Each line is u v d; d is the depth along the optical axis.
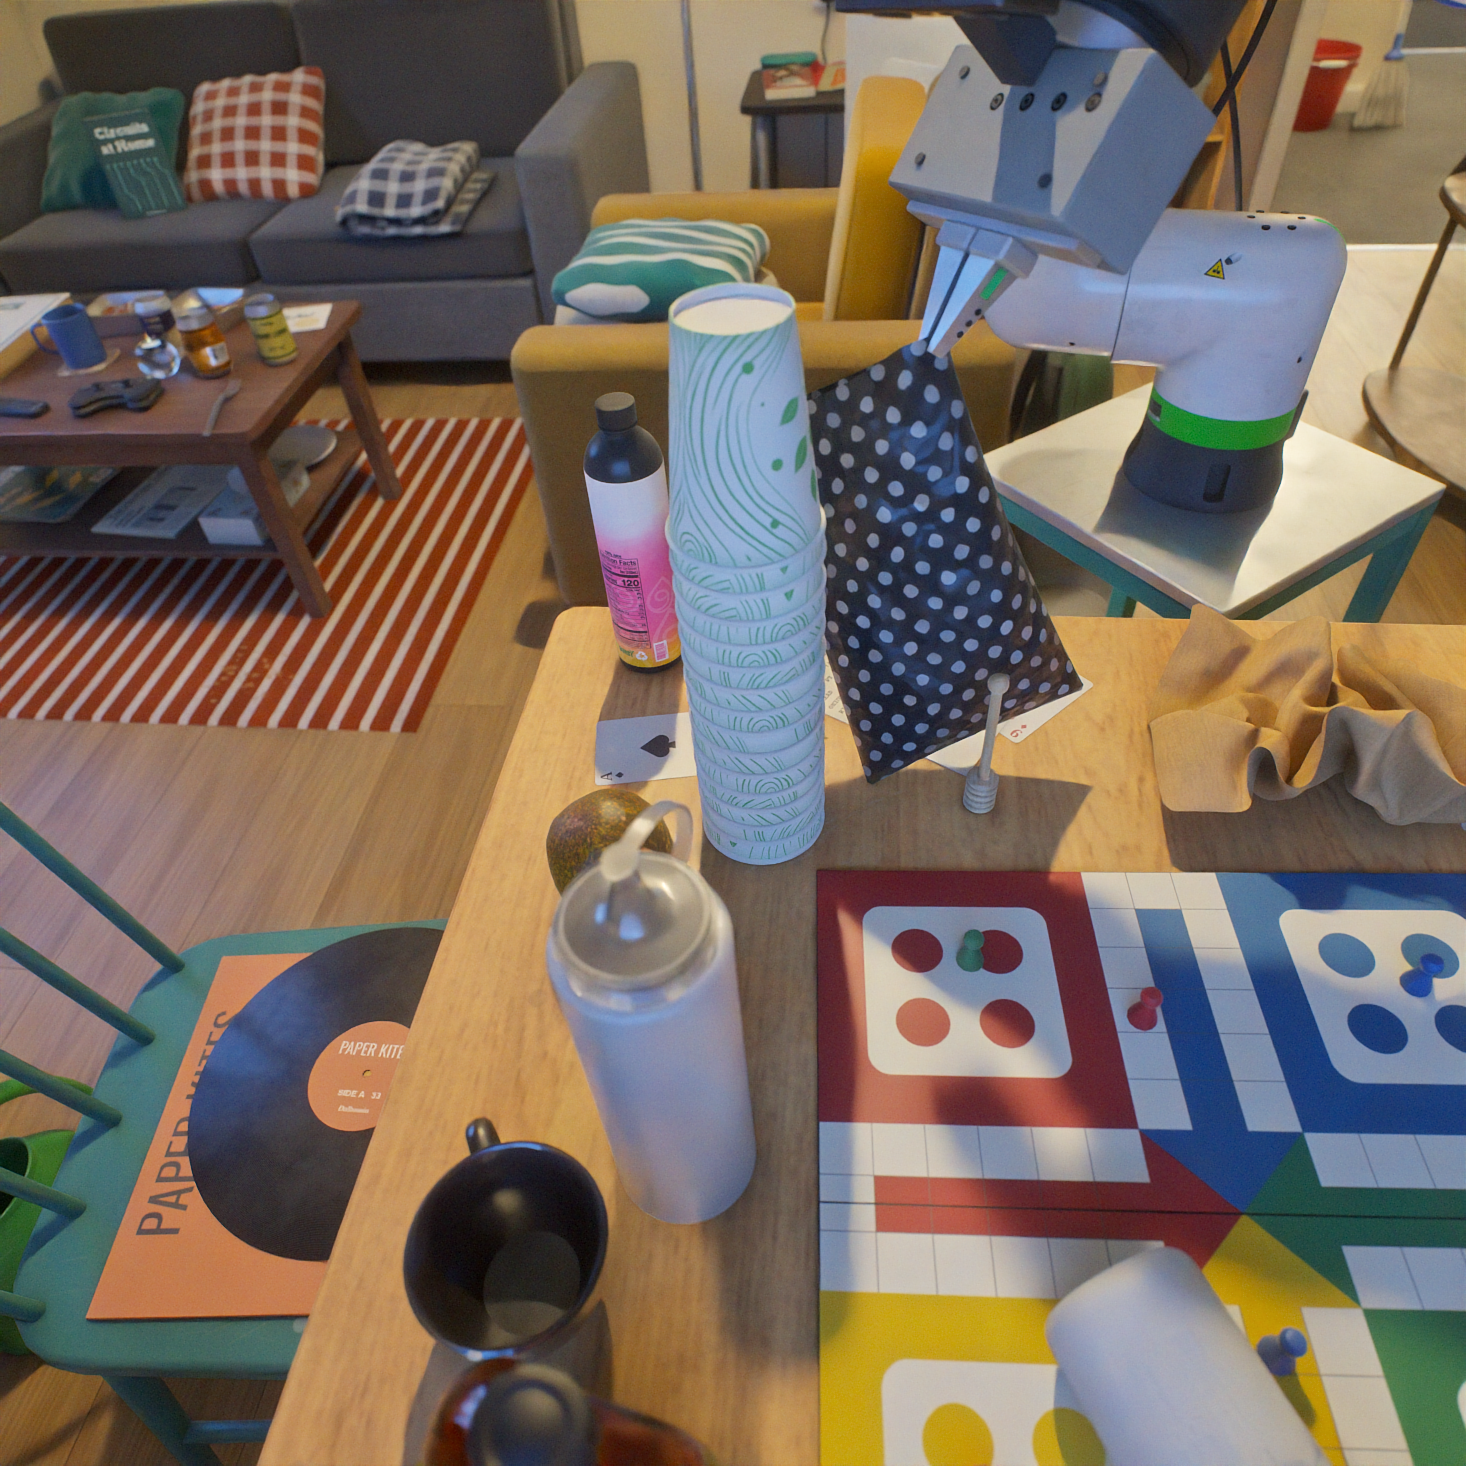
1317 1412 0.415
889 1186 0.491
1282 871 0.609
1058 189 0.425
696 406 0.431
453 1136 0.525
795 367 0.430
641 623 0.730
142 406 1.795
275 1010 0.914
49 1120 1.342
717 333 0.420
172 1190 0.805
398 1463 0.425
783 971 0.582
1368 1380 0.422
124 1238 0.781
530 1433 0.250
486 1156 0.455
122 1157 0.831
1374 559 1.082
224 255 2.541
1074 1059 0.530
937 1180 0.491
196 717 1.884
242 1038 0.896
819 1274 0.465
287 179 2.669
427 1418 0.436
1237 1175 0.484
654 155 3.061
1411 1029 0.530
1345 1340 0.432
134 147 2.546
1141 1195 0.480
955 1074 0.529
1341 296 2.857
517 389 1.585
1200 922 0.584
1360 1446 0.406
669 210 1.956
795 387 0.434
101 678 1.982
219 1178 0.808
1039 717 0.711
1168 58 0.447
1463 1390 0.417
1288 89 2.749
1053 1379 0.430
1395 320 2.734
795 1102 0.527
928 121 0.504
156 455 1.844
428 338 2.644
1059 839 0.636
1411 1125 0.495
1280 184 3.512
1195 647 0.716
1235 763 0.620
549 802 0.684
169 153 2.731
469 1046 0.561
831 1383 0.434
